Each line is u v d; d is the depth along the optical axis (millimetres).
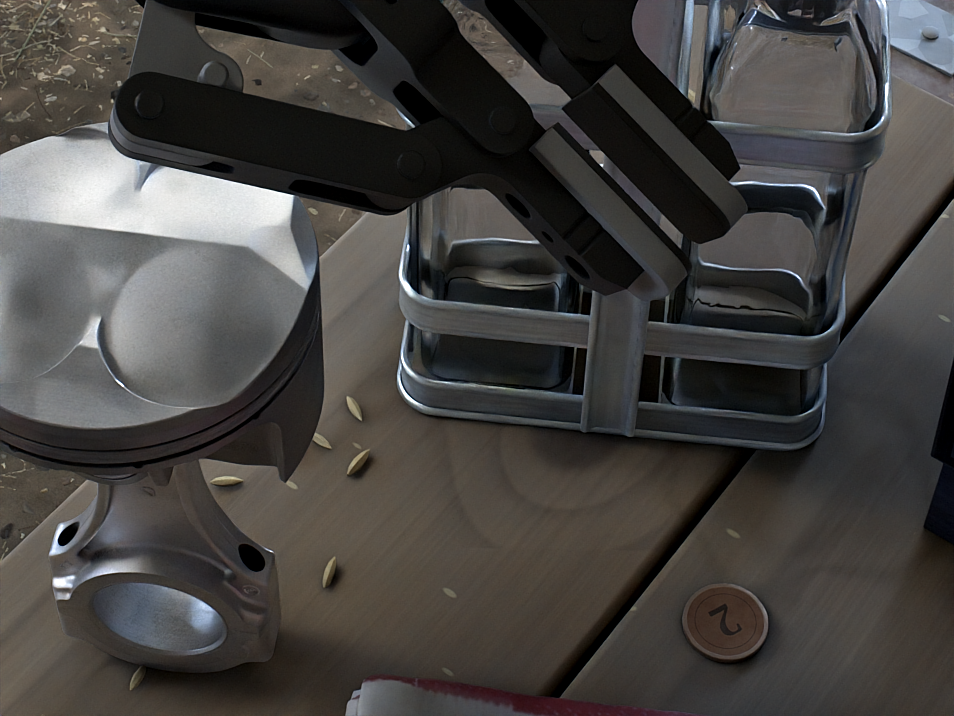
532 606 599
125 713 572
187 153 373
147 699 575
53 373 444
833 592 604
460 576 605
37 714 571
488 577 605
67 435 436
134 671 581
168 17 379
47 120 1949
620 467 633
